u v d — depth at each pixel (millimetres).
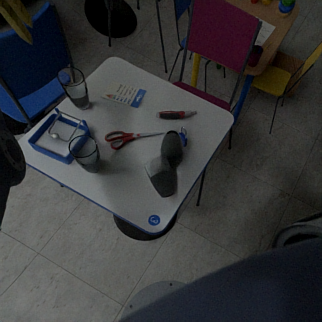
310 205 1706
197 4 1157
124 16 2174
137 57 2079
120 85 959
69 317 1320
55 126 832
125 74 986
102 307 1353
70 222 1510
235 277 100
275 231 1611
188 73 2065
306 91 2110
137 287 1407
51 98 1277
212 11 1153
